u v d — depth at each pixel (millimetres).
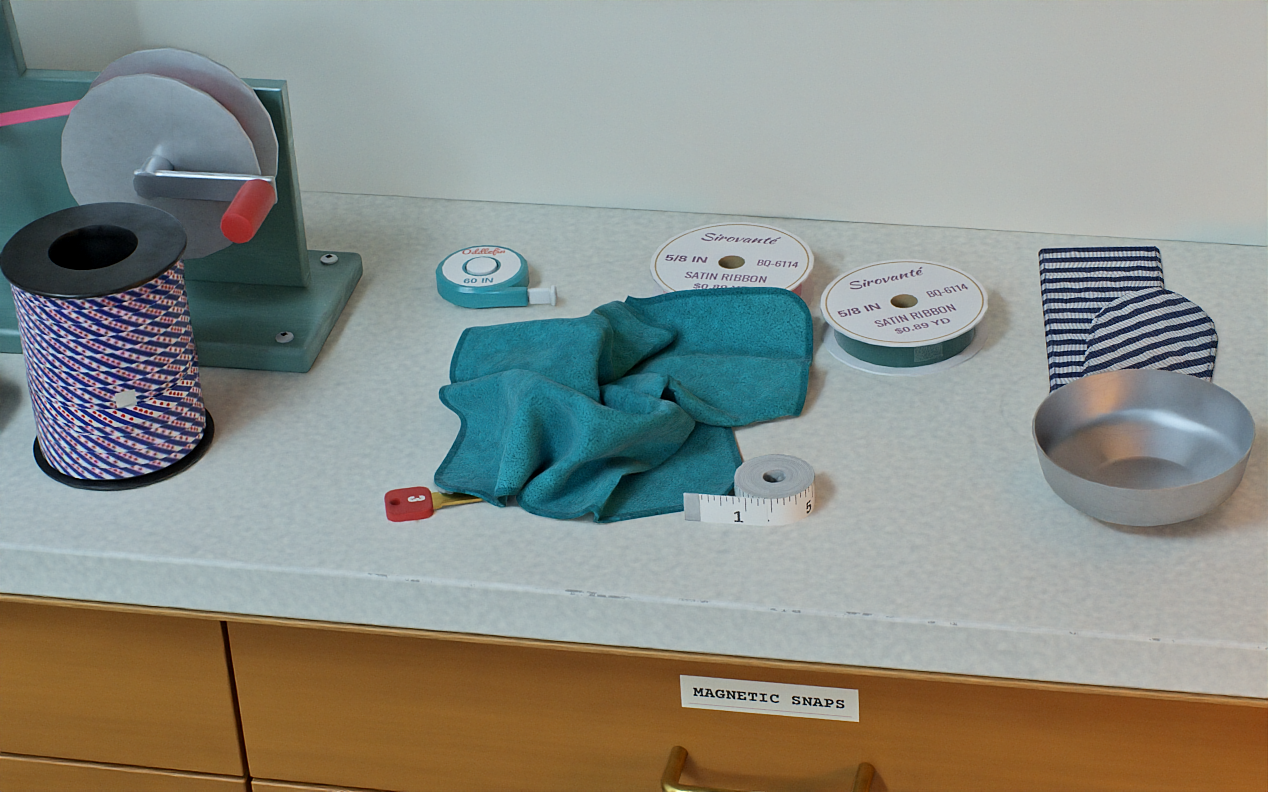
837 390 1782
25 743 1814
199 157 1779
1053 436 1697
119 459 1732
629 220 1948
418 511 1699
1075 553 1645
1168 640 1583
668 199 1950
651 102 1918
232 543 1692
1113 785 1673
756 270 1854
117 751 1802
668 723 1712
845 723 1688
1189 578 1622
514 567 1661
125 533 1705
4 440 1786
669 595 1634
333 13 1930
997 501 1686
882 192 1917
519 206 1970
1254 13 1810
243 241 1732
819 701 1683
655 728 1715
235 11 1943
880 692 1673
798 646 1630
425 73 1939
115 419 1717
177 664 1760
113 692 1780
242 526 1705
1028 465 1712
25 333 1714
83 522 1716
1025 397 1766
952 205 1912
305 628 1729
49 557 1700
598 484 1702
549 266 1909
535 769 1747
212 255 1872
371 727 1755
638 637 1648
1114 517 1635
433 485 1727
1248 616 1593
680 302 1832
